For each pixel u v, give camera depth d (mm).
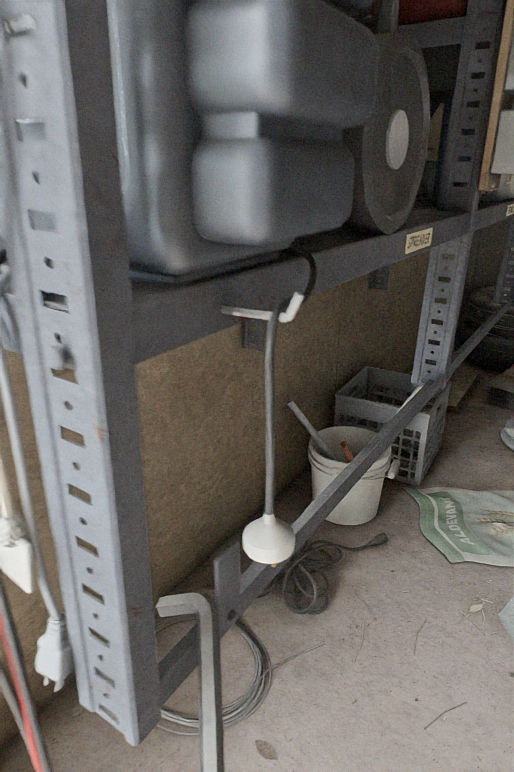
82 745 1007
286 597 1356
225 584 505
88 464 339
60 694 1105
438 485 1838
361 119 364
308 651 1204
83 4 240
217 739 444
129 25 288
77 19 239
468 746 1006
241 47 274
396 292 2381
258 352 1482
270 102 280
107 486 332
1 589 420
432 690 1114
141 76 294
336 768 969
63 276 292
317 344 1797
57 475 362
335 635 1246
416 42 584
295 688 1118
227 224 314
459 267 1032
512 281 1806
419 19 985
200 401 1300
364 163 542
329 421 2037
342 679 1138
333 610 1316
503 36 852
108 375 307
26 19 325
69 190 263
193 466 1334
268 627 1267
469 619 1290
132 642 390
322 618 1293
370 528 1617
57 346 307
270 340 363
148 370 1119
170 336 350
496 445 2104
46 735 1025
